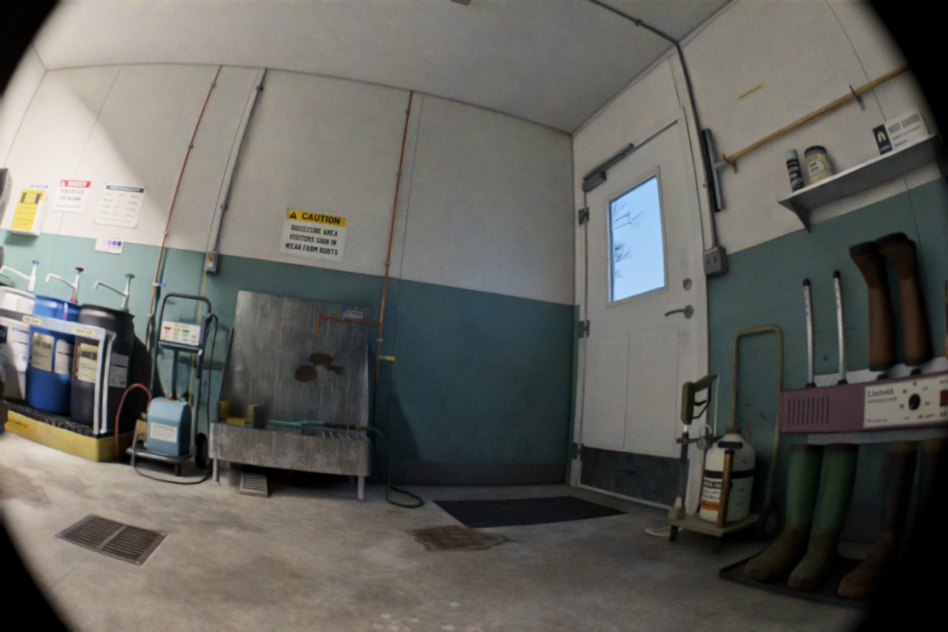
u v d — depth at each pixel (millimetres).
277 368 2500
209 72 2598
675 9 1971
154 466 1866
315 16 2277
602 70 2661
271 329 2522
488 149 3207
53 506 866
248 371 2439
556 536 1676
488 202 3134
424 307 2870
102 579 629
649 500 2181
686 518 1523
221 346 2423
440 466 2739
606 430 2665
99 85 2267
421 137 3049
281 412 2467
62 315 1778
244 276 2530
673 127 2339
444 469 2744
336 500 2027
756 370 1684
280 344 2527
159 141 2426
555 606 987
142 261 2310
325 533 1479
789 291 1554
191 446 1931
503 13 2260
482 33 2449
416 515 1927
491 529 1772
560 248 3267
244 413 2391
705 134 2015
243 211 2579
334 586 1017
